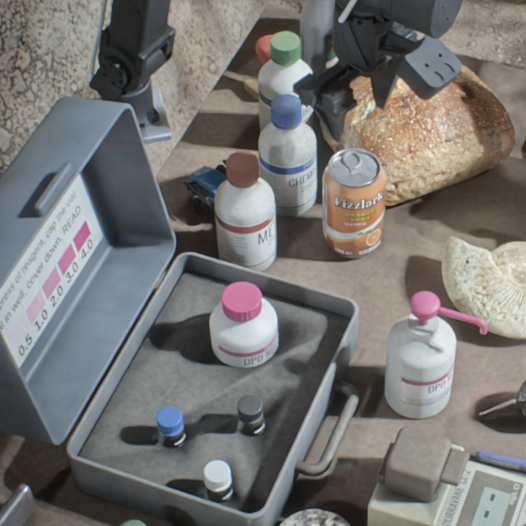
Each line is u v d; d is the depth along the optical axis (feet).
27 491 4.135
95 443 4.263
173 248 4.674
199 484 4.185
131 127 4.328
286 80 5.095
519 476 4.278
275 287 4.673
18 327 4.251
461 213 5.158
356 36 4.249
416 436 4.127
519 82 5.660
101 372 4.327
